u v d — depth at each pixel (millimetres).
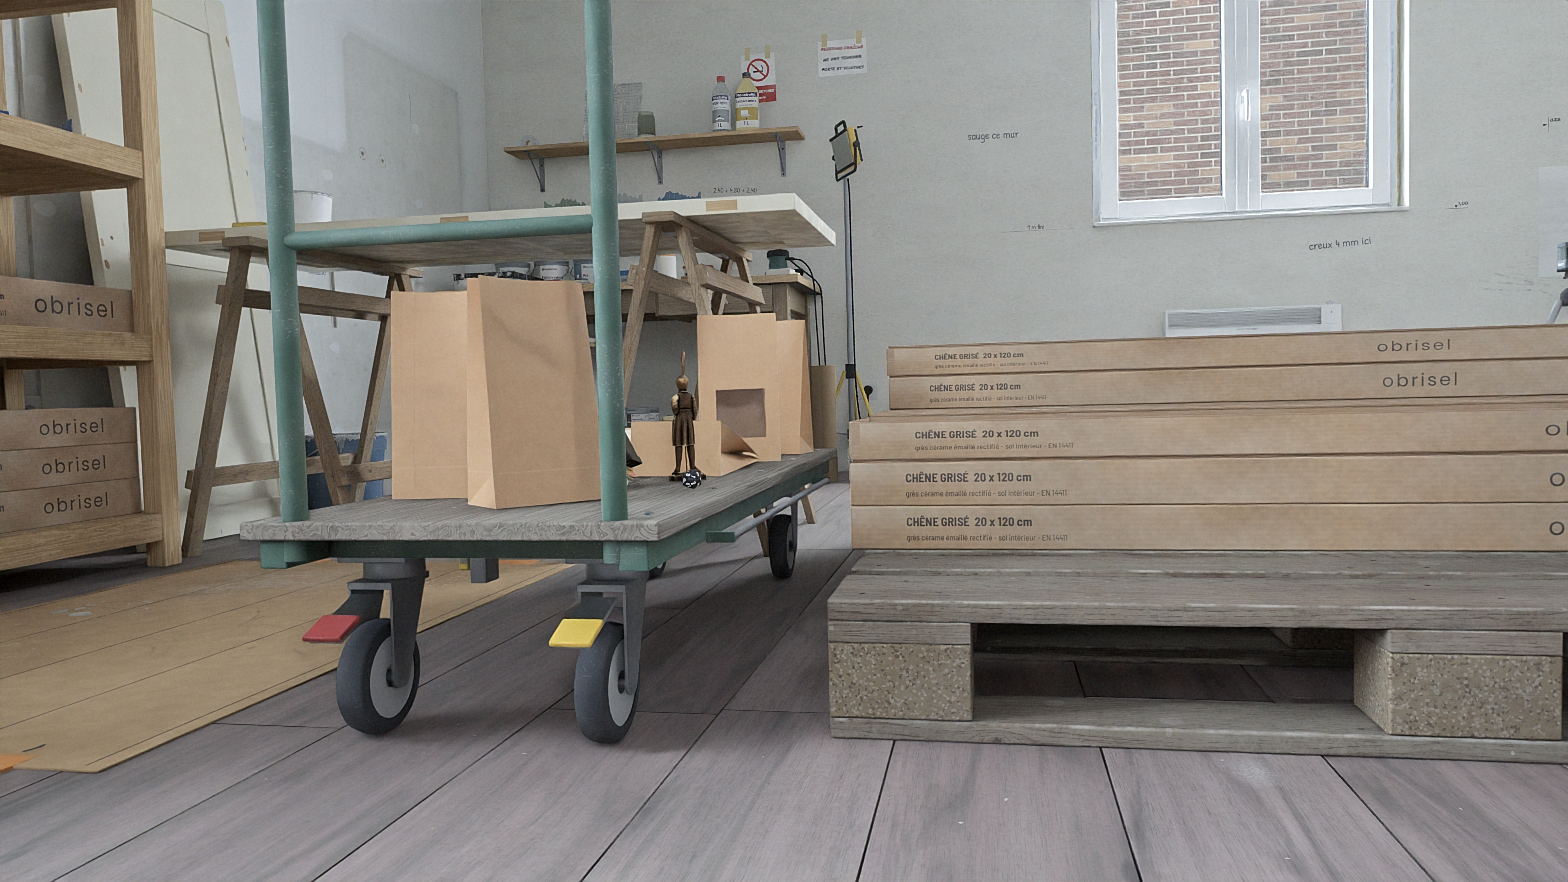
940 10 4448
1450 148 4115
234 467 2613
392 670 1123
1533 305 4089
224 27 3128
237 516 2905
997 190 4442
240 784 997
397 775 1010
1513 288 4099
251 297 2533
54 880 806
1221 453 1311
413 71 4244
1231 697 1188
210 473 2505
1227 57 4310
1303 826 842
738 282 2592
